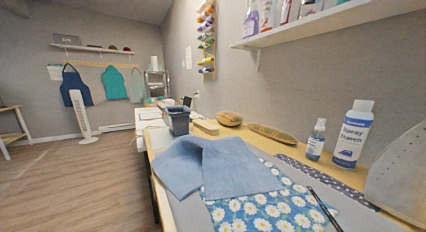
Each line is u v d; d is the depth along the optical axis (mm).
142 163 2008
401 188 291
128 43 2885
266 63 830
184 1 1762
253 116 986
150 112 1884
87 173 1774
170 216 307
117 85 2896
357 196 370
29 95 2384
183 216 296
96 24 2572
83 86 2659
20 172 1768
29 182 1603
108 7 2361
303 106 679
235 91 1122
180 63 2254
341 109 554
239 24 979
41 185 1561
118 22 2720
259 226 277
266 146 649
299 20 490
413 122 413
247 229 271
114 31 2725
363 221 292
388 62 437
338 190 390
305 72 650
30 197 1402
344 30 515
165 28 2772
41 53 2330
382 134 469
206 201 331
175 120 700
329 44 558
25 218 1193
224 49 1172
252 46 805
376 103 471
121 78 2899
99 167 1899
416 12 384
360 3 360
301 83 673
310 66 629
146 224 1163
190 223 281
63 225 1142
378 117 472
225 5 1081
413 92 405
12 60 2198
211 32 1207
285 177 421
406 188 285
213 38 1231
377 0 340
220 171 431
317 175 451
